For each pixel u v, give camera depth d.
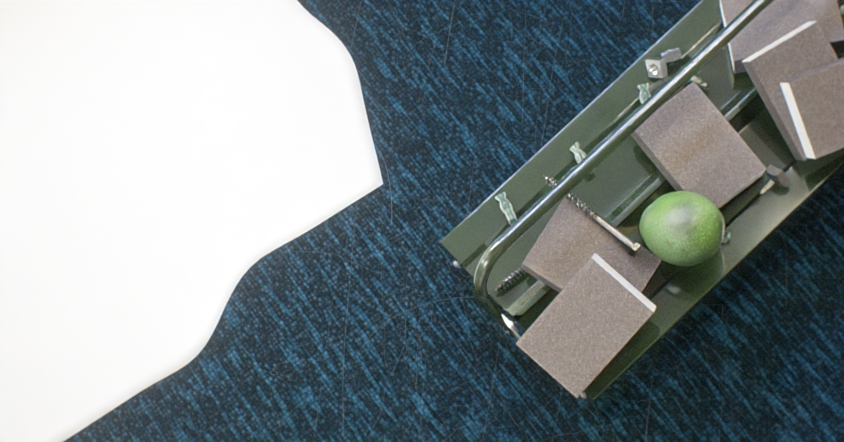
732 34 1.402
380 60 1.661
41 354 1.616
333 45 1.673
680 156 1.438
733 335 1.519
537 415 1.523
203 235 1.630
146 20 1.715
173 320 1.606
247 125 1.660
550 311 1.390
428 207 1.604
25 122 1.699
